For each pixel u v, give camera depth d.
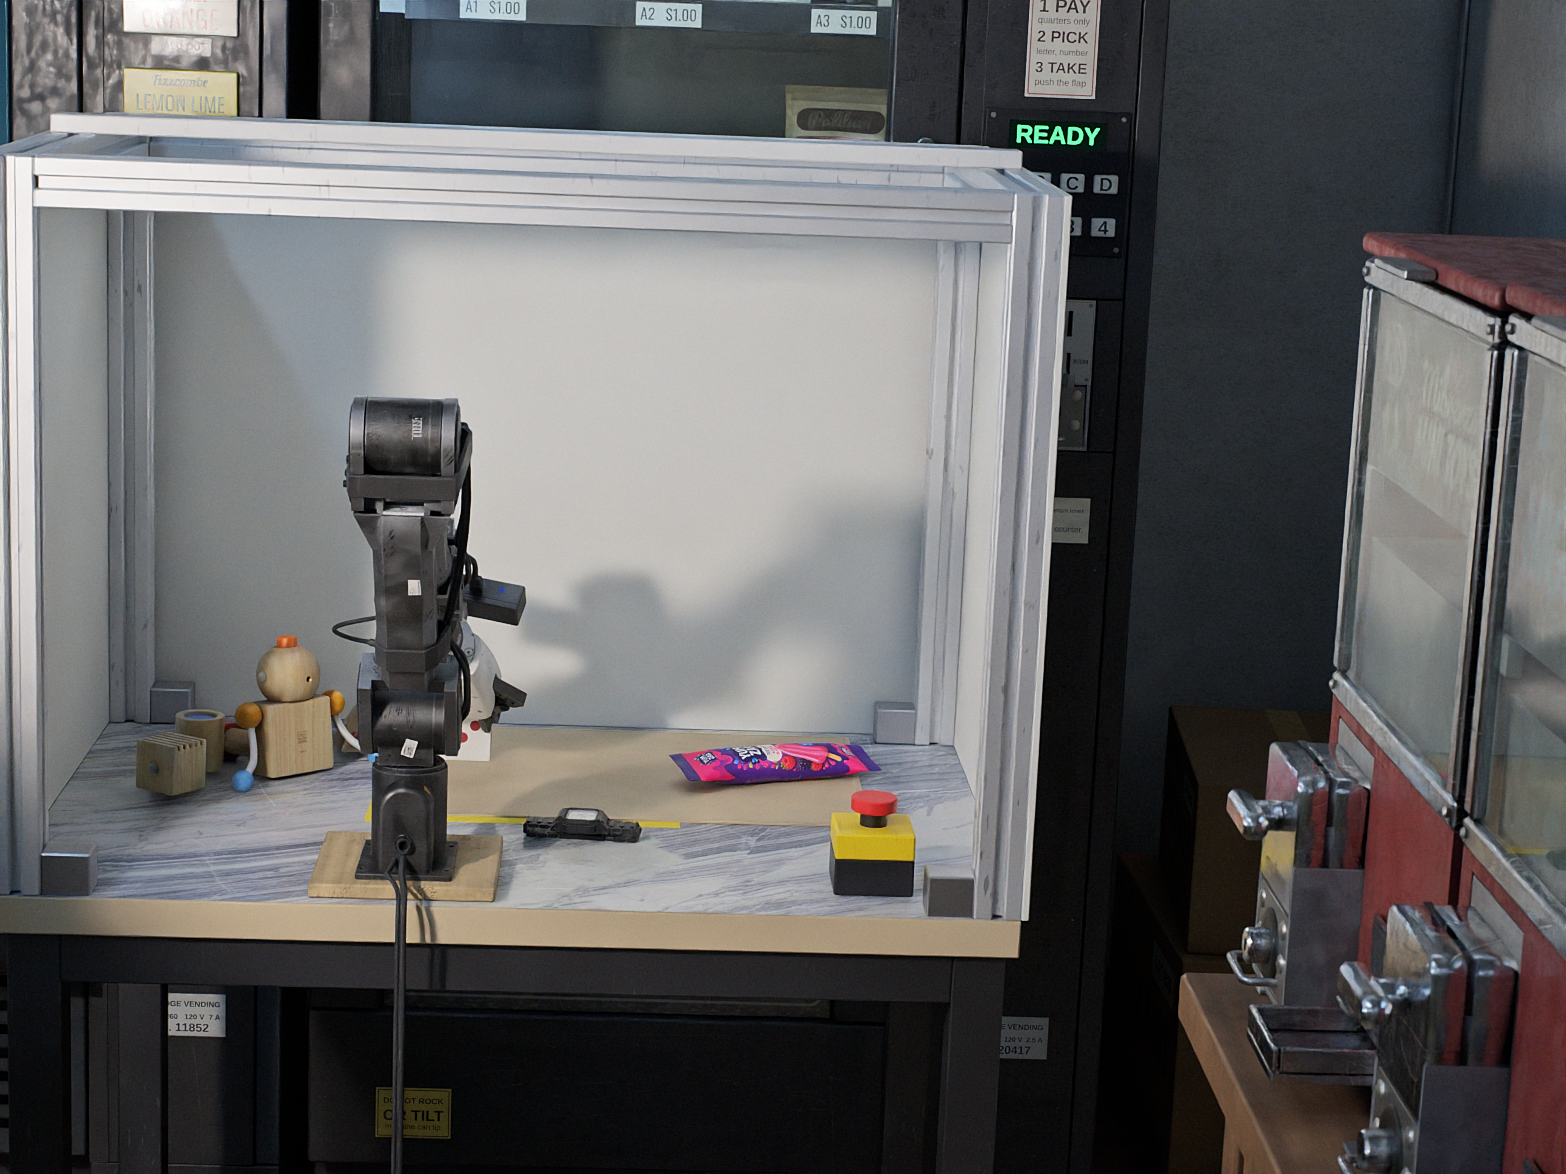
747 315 3.006
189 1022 3.398
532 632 3.063
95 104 3.187
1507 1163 1.392
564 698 3.078
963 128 3.221
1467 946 1.403
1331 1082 1.599
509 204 2.386
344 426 3.011
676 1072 3.429
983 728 2.492
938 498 3.013
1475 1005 1.387
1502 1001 1.387
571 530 3.043
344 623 2.711
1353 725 1.730
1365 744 1.699
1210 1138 3.772
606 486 3.035
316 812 2.744
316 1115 3.426
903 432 3.038
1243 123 4.066
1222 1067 1.695
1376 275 1.702
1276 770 1.745
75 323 2.772
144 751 2.755
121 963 2.501
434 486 2.367
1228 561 4.190
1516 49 3.788
